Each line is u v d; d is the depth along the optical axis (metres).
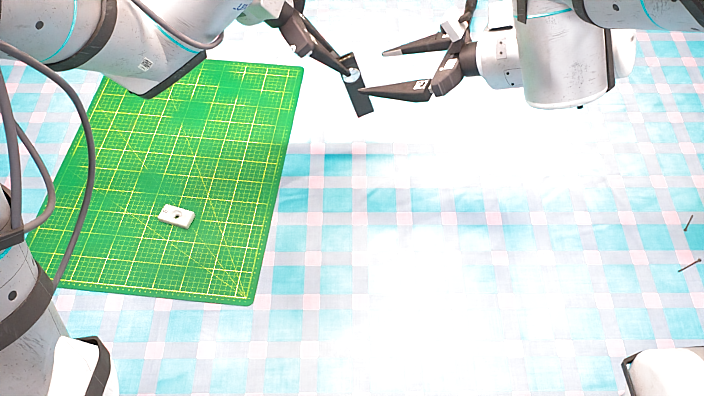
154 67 0.683
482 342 0.992
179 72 0.726
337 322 1.009
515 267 1.071
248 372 0.960
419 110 1.280
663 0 0.495
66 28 0.526
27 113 1.264
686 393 0.518
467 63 0.869
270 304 1.026
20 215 0.429
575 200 1.154
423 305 1.028
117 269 1.058
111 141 1.221
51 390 0.503
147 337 0.991
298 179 1.175
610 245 1.099
